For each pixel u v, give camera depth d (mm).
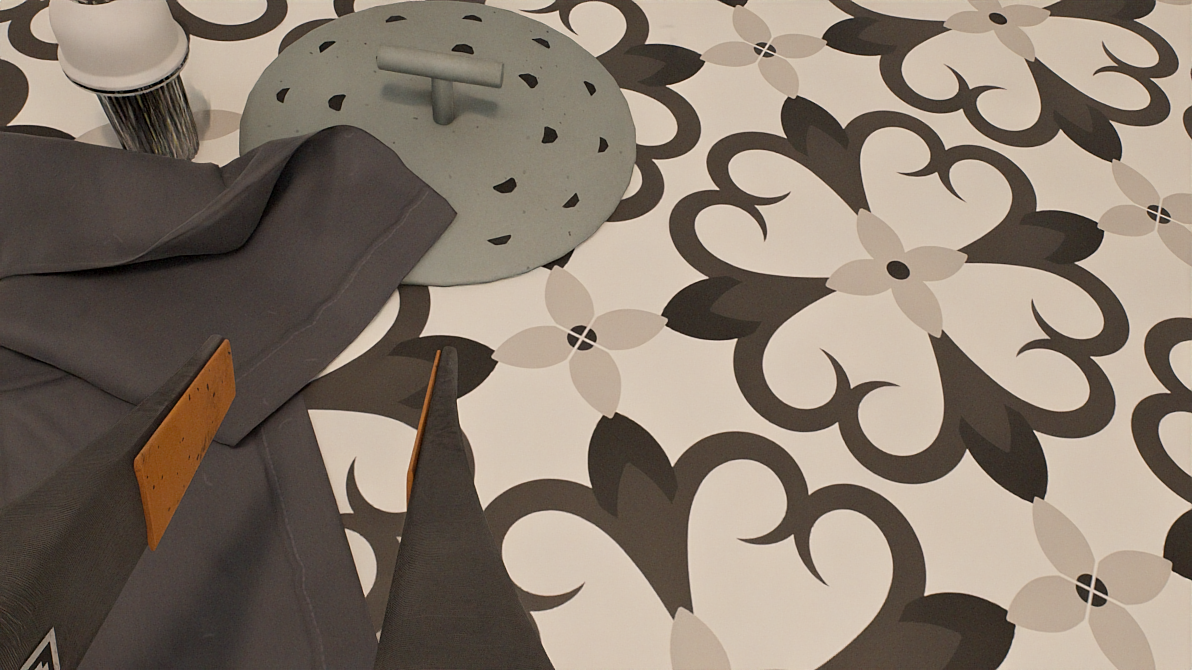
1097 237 449
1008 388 392
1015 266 432
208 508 322
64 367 327
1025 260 435
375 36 460
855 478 360
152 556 310
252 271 377
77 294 345
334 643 301
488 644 123
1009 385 393
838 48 508
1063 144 485
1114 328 418
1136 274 438
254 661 295
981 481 365
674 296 399
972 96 498
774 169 450
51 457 320
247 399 336
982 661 324
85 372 327
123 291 354
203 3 470
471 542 143
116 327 337
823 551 341
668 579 328
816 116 475
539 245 398
